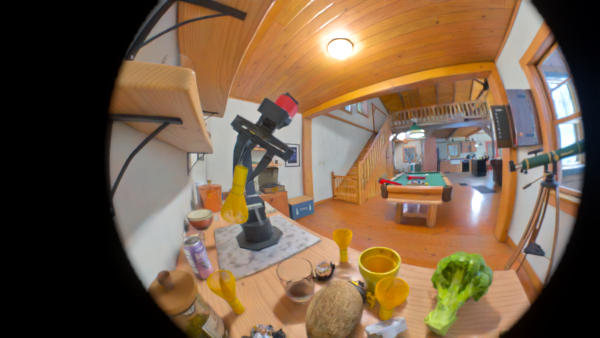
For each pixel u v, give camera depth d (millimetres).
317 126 3695
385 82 1894
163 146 190
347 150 4843
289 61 1348
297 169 3075
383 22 837
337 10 723
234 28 183
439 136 7877
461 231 1379
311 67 1538
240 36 218
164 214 150
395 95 7870
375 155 4461
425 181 2263
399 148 10327
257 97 2107
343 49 1137
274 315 124
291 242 425
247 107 2109
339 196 3904
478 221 1438
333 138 4242
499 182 2606
